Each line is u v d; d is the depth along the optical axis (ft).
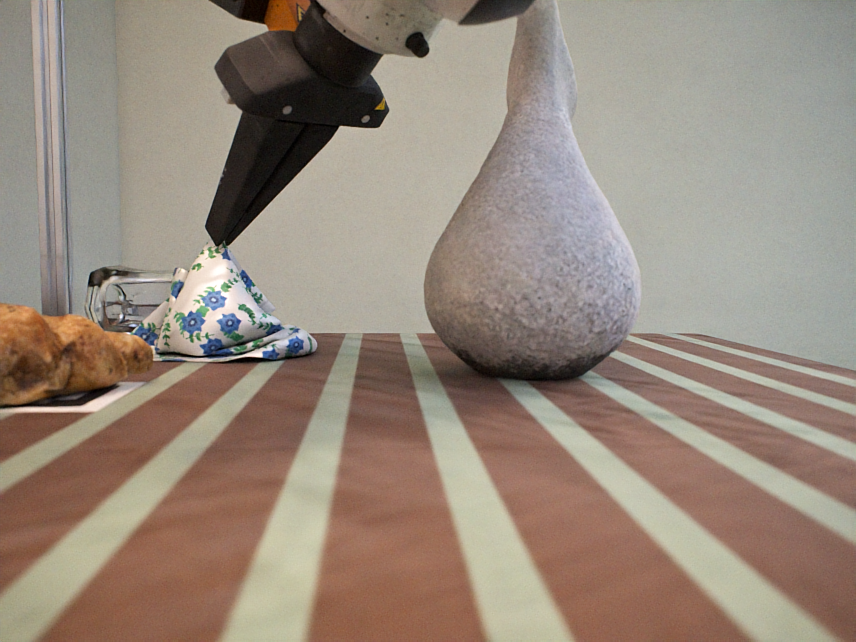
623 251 1.364
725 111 5.212
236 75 1.391
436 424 1.035
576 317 1.299
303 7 1.532
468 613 0.485
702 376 1.475
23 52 3.676
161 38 4.971
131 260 5.080
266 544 0.599
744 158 5.246
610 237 1.355
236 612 0.484
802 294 5.350
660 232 5.258
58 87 2.007
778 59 5.201
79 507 0.684
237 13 1.495
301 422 1.041
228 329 1.676
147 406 1.145
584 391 1.300
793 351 5.381
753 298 5.333
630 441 0.946
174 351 1.682
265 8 1.527
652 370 1.550
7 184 3.522
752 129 5.232
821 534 0.629
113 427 1.003
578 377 1.452
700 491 0.744
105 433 0.969
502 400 1.212
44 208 2.028
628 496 0.727
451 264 1.370
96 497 0.713
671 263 5.281
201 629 0.462
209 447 0.902
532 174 1.366
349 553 0.582
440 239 1.457
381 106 1.604
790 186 5.280
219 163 5.058
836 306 5.371
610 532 0.631
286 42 1.436
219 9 4.975
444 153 5.133
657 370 1.551
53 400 1.182
